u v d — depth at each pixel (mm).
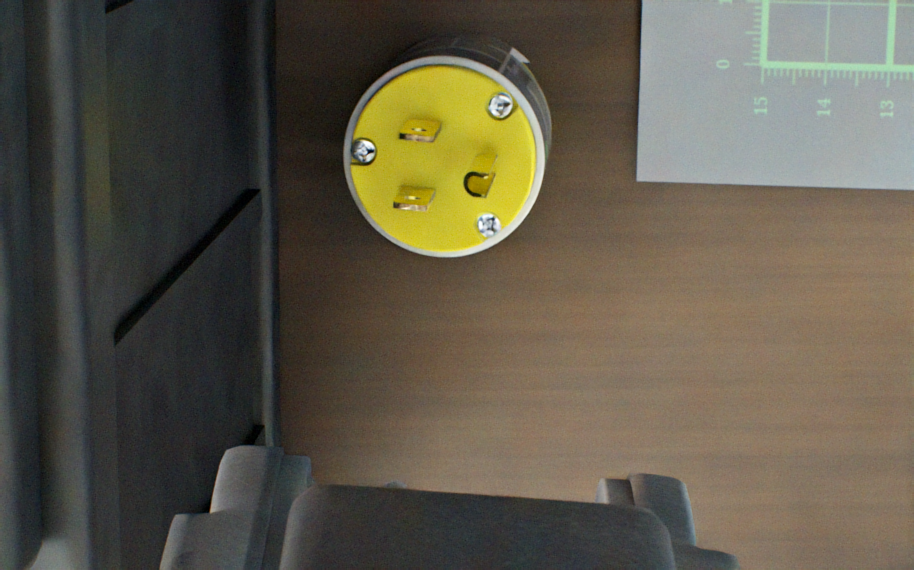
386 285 511
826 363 506
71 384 341
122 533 384
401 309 512
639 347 509
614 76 497
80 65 334
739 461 513
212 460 460
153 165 401
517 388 513
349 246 510
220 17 458
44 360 340
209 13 447
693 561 266
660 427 512
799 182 496
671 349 509
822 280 503
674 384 510
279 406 514
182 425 430
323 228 509
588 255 506
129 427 387
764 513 515
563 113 500
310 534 191
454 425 516
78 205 337
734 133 495
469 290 509
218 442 465
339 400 517
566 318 509
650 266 505
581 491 517
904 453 509
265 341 505
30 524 335
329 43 501
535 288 508
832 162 494
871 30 488
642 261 505
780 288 504
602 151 501
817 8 488
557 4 495
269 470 282
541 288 508
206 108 446
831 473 511
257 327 504
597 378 511
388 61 500
